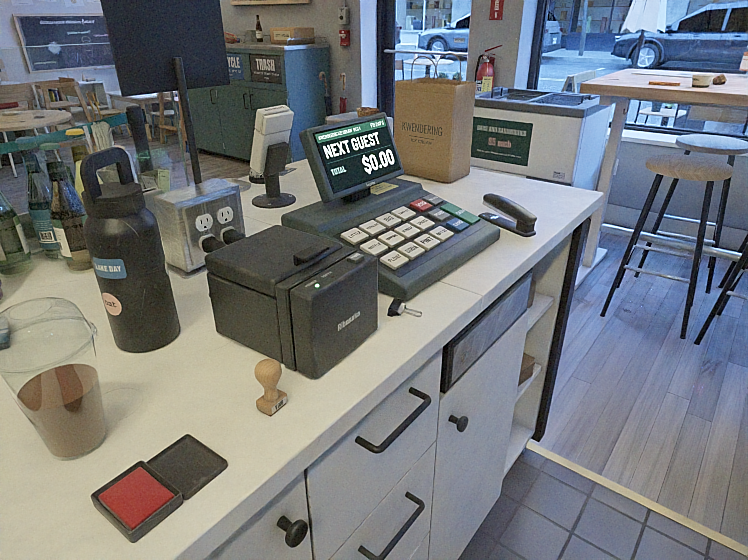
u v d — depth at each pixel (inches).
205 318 31.10
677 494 61.88
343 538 29.04
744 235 122.11
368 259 26.83
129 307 26.47
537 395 62.54
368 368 26.62
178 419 23.35
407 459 33.15
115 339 27.95
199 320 30.90
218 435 22.45
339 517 27.92
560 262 54.20
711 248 97.68
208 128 204.00
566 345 89.64
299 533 22.61
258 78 175.72
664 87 81.42
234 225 38.00
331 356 26.03
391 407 29.16
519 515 59.43
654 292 106.33
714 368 83.62
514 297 41.02
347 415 23.96
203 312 31.72
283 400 23.80
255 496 20.09
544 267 55.59
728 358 86.01
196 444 21.80
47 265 37.83
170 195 35.36
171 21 37.09
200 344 28.65
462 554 55.20
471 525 50.80
